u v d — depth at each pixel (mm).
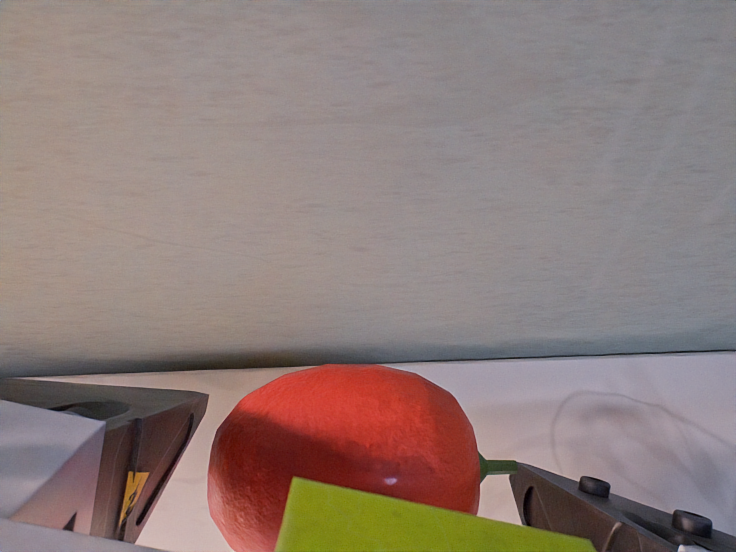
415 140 160
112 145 157
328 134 157
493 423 235
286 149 161
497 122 156
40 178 166
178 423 110
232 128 154
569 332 251
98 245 191
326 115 152
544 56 140
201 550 206
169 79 141
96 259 197
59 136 154
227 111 150
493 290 222
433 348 258
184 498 217
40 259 196
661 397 242
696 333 256
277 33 133
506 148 164
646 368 250
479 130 158
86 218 180
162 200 175
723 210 189
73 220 181
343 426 113
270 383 129
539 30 135
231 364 262
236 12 128
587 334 253
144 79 141
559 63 142
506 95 149
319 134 157
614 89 149
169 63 138
